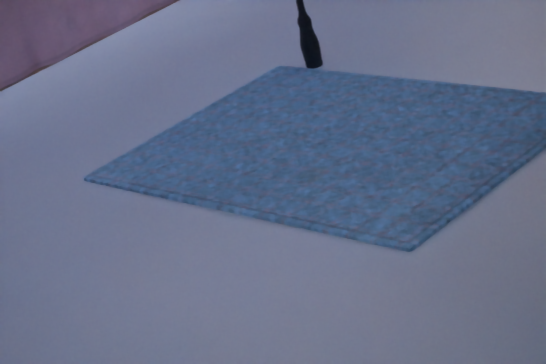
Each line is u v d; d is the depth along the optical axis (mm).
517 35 1779
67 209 1588
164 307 1299
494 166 1408
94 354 1245
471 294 1184
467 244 1272
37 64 2171
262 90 1802
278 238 1381
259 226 1419
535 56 1691
